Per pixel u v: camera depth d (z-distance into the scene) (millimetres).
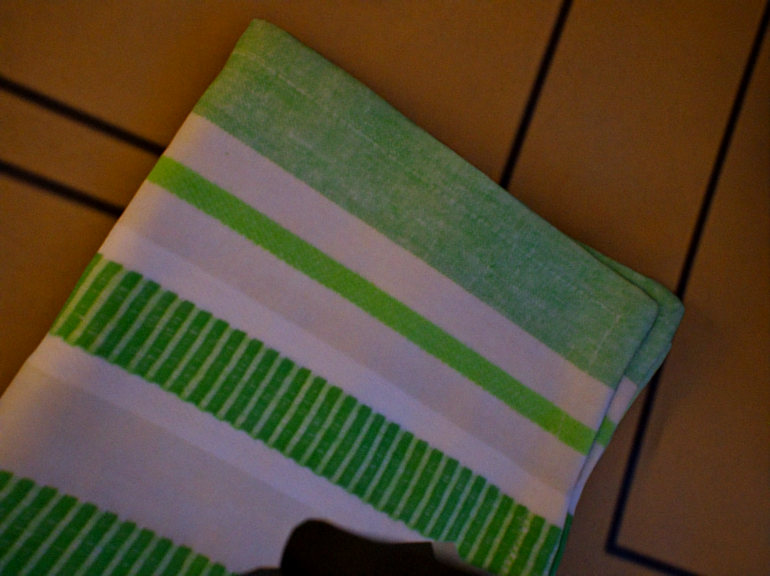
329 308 208
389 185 211
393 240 214
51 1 198
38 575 177
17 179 192
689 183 263
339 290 209
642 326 228
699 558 253
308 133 203
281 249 204
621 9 258
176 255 195
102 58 201
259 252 202
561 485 221
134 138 202
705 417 258
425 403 215
